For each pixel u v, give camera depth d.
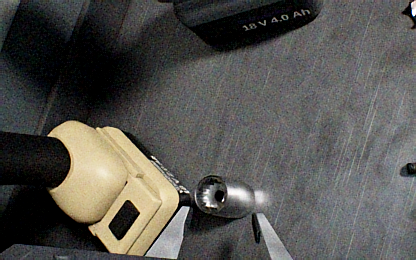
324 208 0.262
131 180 0.290
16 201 0.368
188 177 0.328
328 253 0.253
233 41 0.339
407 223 0.234
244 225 0.290
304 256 0.261
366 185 0.252
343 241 0.250
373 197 0.248
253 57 0.323
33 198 0.383
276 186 0.284
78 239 0.378
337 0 0.296
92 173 0.280
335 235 0.254
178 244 0.173
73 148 0.289
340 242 0.251
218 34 0.323
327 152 0.270
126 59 0.407
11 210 0.366
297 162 0.280
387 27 0.270
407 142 0.245
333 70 0.283
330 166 0.267
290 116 0.292
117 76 0.408
